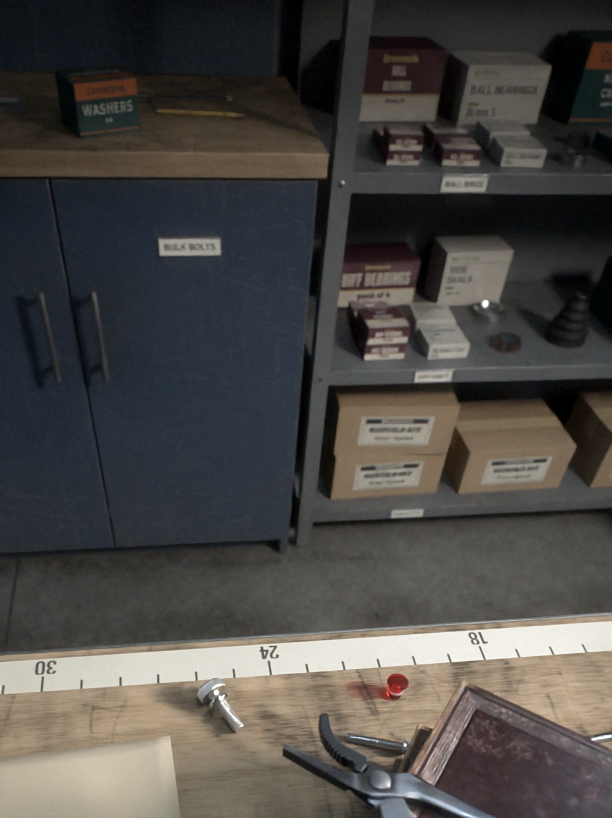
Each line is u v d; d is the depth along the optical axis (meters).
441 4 1.372
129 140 1.137
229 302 1.313
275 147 1.146
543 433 1.836
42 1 1.295
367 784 0.310
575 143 1.342
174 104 1.276
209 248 1.233
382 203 1.639
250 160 1.130
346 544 1.910
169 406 1.467
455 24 1.399
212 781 0.409
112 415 1.467
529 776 0.326
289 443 1.575
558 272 1.818
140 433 1.509
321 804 0.403
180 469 1.595
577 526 2.000
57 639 1.656
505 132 1.302
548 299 1.761
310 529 1.838
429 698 0.454
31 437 1.485
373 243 1.706
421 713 0.446
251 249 1.245
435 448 1.745
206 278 1.274
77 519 1.671
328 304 1.377
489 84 1.373
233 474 1.624
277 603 1.760
